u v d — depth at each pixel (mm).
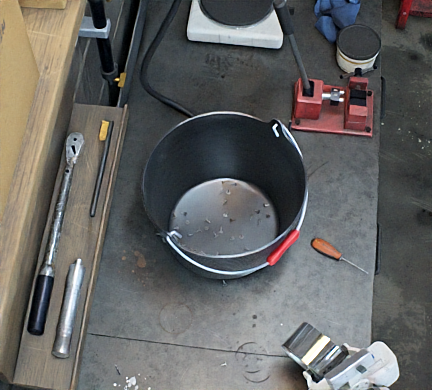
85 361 1713
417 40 3215
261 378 1697
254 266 1735
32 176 625
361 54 1978
